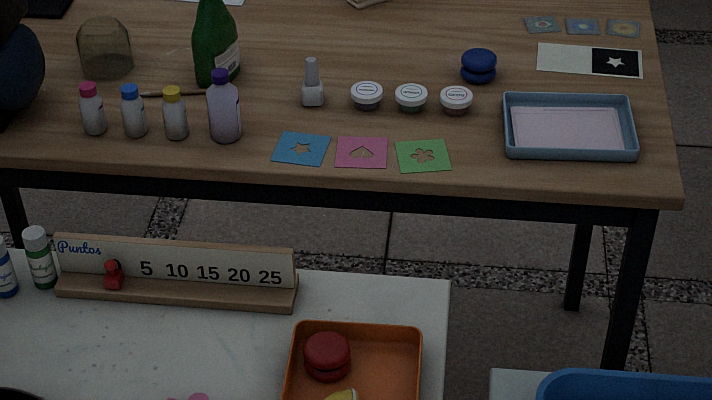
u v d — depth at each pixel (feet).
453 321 7.613
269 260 4.292
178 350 4.205
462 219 8.442
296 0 5.986
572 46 5.578
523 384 4.722
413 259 8.106
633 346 7.414
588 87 5.299
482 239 8.263
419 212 5.013
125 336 4.265
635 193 4.680
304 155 4.914
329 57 5.539
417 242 8.249
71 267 4.454
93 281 4.432
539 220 4.958
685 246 8.166
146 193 5.138
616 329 5.326
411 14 5.852
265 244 8.258
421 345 4.053
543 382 4.476
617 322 5.294
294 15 5.864
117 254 4.372
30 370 4.138
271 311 4.337
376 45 5.620
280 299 4.337
